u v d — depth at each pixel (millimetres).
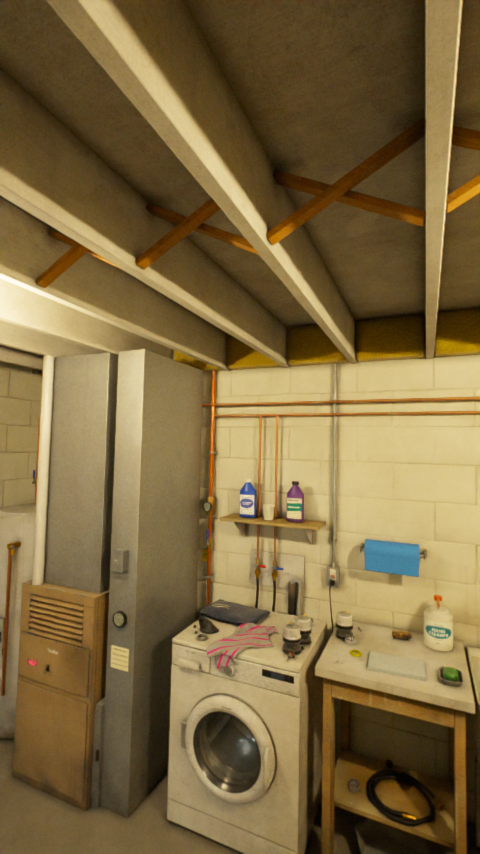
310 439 2551
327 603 2450
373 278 1826
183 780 2037
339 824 2073
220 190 844
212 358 2550
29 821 2052
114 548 2218
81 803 2127
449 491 2229
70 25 519
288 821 1823
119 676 2154
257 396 2710
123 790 2101
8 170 855
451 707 1641
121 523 2209
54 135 962
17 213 1334
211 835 1964
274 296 2066
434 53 545
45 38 781
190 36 722
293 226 1056
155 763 2293
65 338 2038
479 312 2145
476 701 1714
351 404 2465
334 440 2456
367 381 2436
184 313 2256
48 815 2088
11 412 3145
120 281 1783
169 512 2428
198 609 2785
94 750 2156
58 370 2462
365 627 2292
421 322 2254
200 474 2844
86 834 1990
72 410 2398
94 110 945
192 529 2666
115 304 1754
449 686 1728
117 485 2236
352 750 2345
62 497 2388
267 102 913
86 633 2182
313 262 1512
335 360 2438
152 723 2270
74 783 2143
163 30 648
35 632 2323
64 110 947
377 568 2215
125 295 1812
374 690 1785
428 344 2002
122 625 2138
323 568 2471
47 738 2233
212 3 713
